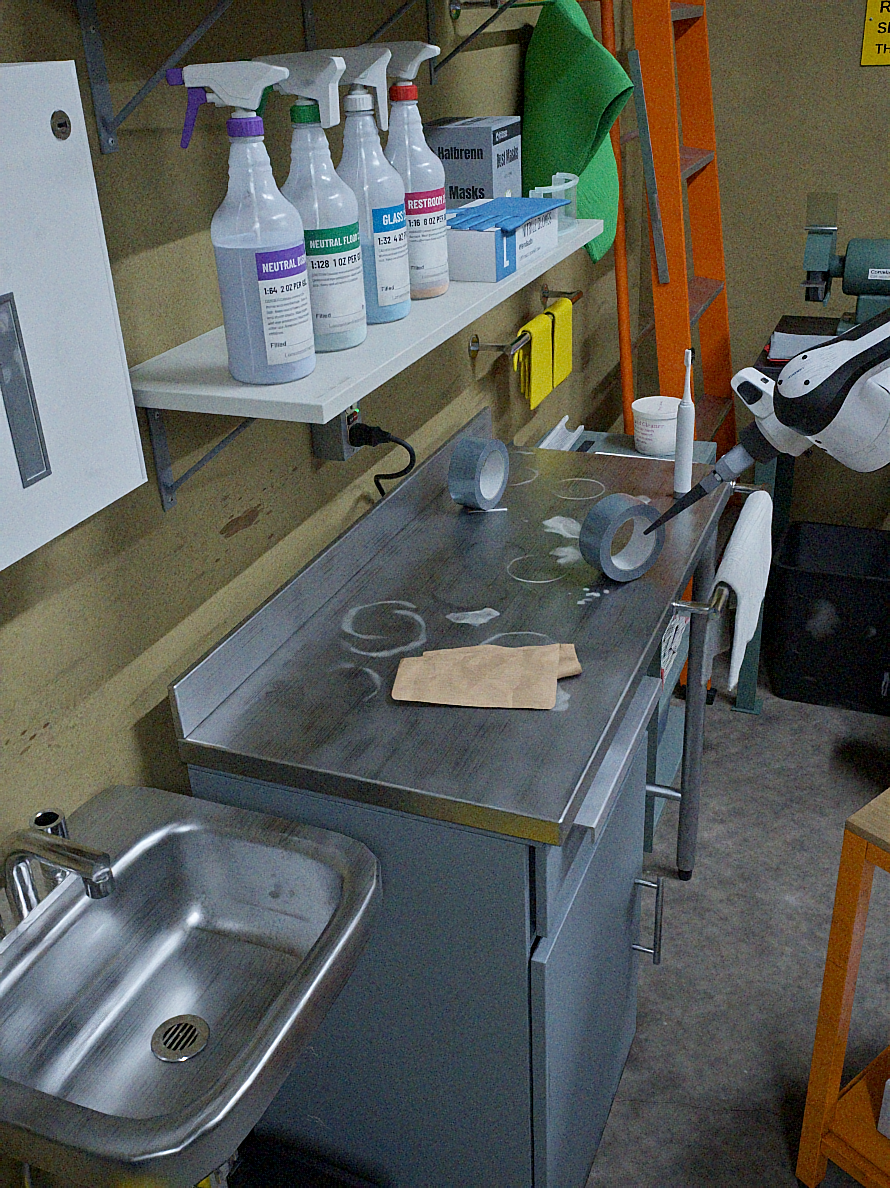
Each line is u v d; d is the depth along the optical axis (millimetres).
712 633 1653
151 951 1183
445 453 1906
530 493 1890
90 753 1236
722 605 1545
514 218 1506
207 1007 1133
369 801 1228
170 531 1316
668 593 1557
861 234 2954
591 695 1341
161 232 1227
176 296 1266
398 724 1306
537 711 1316
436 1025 1364
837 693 2829
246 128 1042
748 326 3165
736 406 3276
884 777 2598
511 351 2073
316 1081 1507
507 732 1281
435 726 1299
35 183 892
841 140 2876
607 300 2936
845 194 2927
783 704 2879
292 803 1290
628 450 2437
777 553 2780
